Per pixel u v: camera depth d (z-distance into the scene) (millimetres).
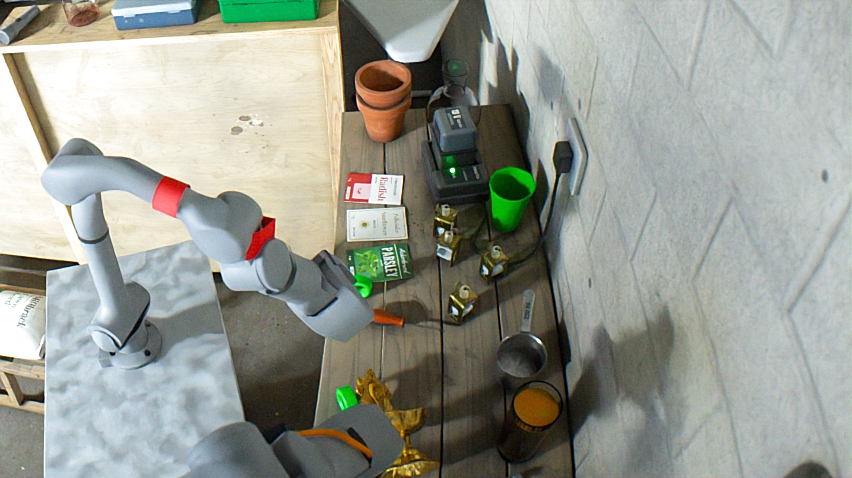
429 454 734
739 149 349
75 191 834
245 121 1685
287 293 779
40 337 1752
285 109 1618
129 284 1061
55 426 993
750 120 334
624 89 609
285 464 449
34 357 1727
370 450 549
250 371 1728
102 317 1013
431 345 882
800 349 231
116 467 898
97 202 896
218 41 1581
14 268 2383
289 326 1817
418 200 1140
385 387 843
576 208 782
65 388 1056
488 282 924
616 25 629
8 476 1640
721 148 379
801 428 207
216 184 1846
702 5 413
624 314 559
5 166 2133
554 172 910
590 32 727
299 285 780
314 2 1406
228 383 973
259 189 1799
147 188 785
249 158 1749
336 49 1425
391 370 874
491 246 930
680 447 363
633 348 517
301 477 431
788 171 278
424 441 754
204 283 1171
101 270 955
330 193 1716
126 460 904
